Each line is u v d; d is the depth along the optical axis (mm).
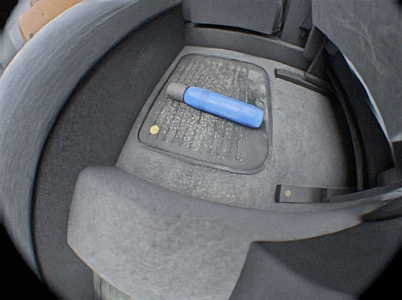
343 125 321
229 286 80
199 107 303
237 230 134
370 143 122
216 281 86
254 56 478
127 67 242
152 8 209
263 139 297
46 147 87
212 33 436
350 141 288
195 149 287
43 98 67
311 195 207
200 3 323
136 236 116
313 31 259
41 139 70
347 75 200
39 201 53
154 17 236
